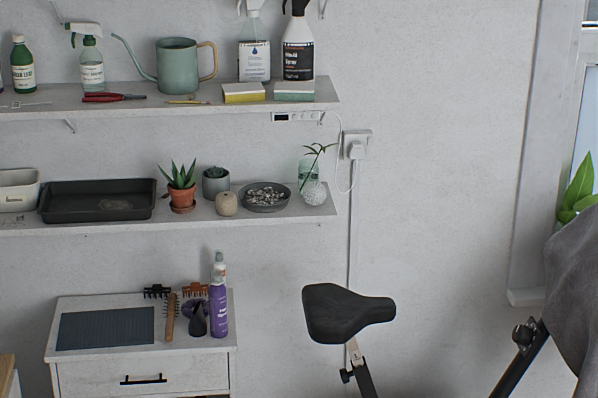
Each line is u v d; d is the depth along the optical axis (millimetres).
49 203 2564
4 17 2408
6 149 2572
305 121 2634
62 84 2491
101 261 2764
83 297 2776
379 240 2838
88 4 2417
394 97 2631
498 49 2600
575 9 2560
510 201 2827
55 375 2548
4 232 2444
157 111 2340
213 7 2457
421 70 2603
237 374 3006
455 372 3102
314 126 2644
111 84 2494
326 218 2532
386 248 2854
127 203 2577
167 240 2757
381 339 3007
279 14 2486
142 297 2778
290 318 2931
